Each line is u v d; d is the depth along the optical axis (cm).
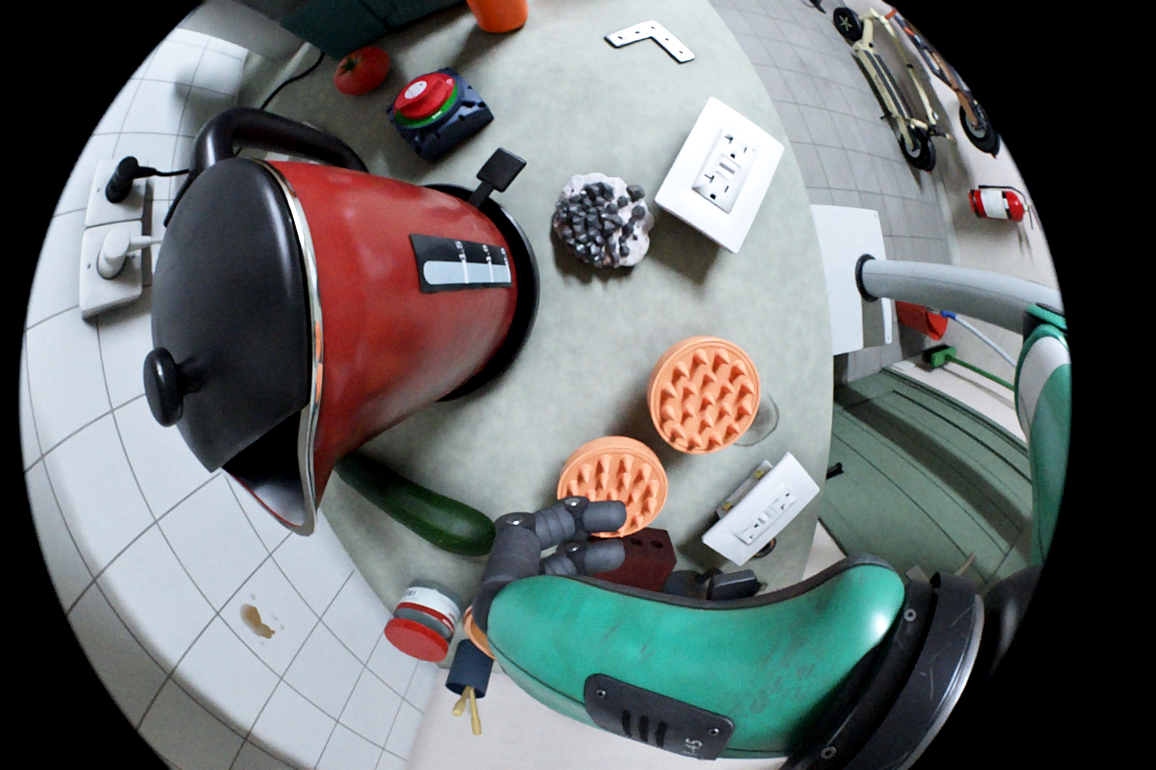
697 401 22.6
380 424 13.1
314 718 20.4
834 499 59.8
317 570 33.3
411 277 10.9
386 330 10.0
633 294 25.9
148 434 15.1
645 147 21.7
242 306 5.9
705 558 33.6
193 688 8.6
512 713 39.2
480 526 30.5
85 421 7.1
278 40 12.9
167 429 17.6
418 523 29.6
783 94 71.9
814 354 25.3
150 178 10.5
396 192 11.3
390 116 19.4
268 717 14.8
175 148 12.3
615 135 21.6
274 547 28.1
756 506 26.7
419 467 33.1
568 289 26.3
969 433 43.0
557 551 18.6
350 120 21.9
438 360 14.7
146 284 14.4
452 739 34.3
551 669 7.4
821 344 24.9
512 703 41.3
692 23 15.3
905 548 35.7
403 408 14.4
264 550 26.5
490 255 18.2
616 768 26.1
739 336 25.9
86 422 7.2
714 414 22.8
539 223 24.8
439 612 34.8
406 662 41.4
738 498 29.4
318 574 33.2
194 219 5.1
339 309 7.8
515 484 32.4
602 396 28.8
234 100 18.4
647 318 26.4
